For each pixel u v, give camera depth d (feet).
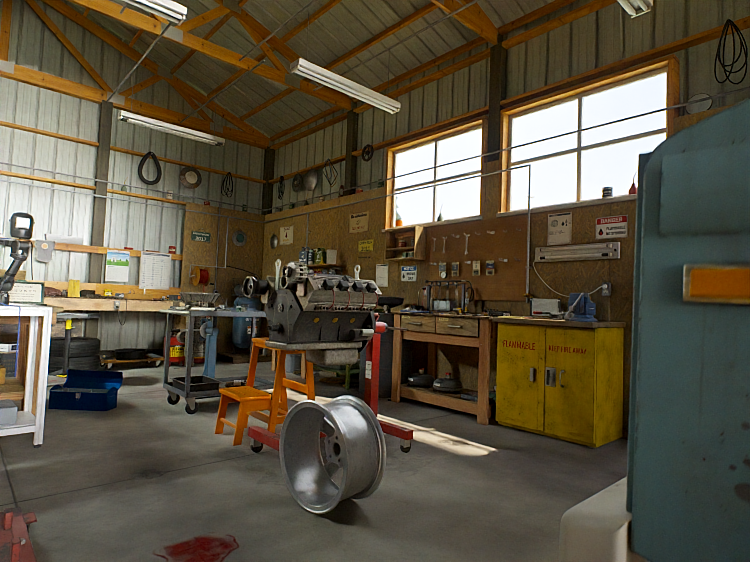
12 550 4.211
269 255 25.958
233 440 10.211
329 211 21.996
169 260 23.095
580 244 12.930
